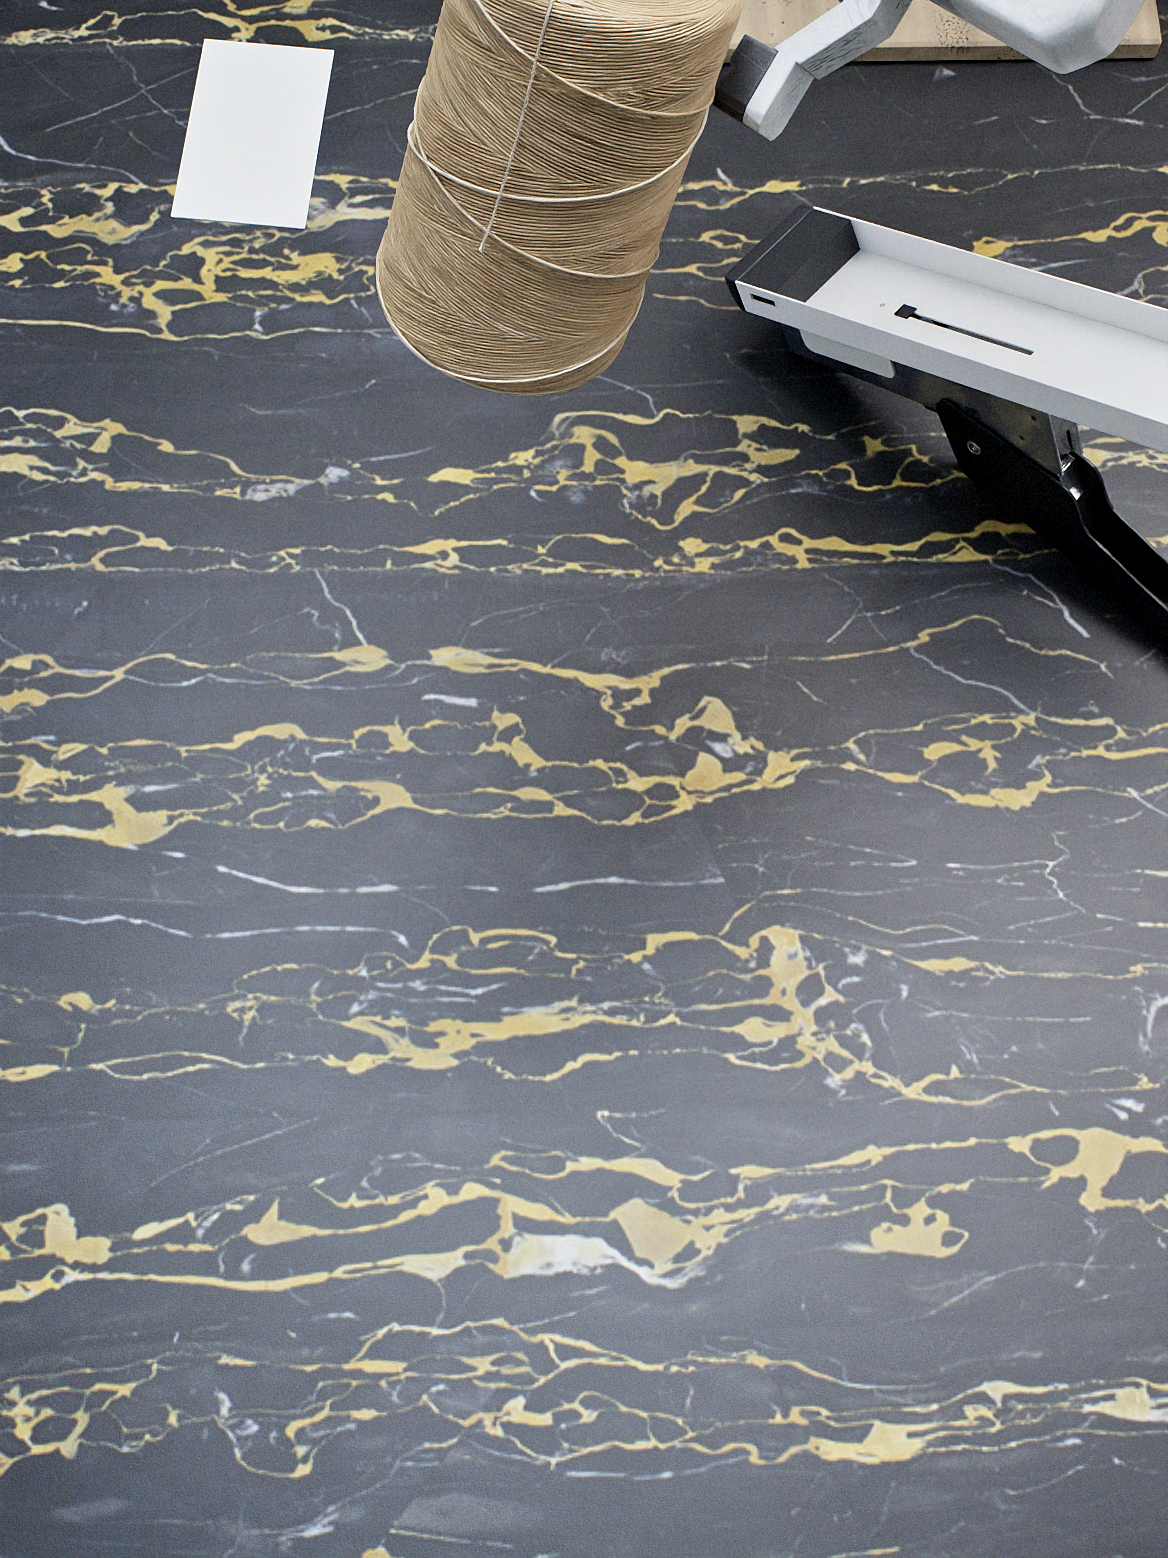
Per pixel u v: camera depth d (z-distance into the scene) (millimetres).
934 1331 832
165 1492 808
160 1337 827
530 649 928
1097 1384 827
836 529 950
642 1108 861
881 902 891
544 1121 858
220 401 967
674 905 890
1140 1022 876
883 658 929
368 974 878
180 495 951
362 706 918
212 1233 841
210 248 995
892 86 1031
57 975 876
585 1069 866
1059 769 913
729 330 984
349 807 902
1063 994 879
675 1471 813
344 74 1029
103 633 928
